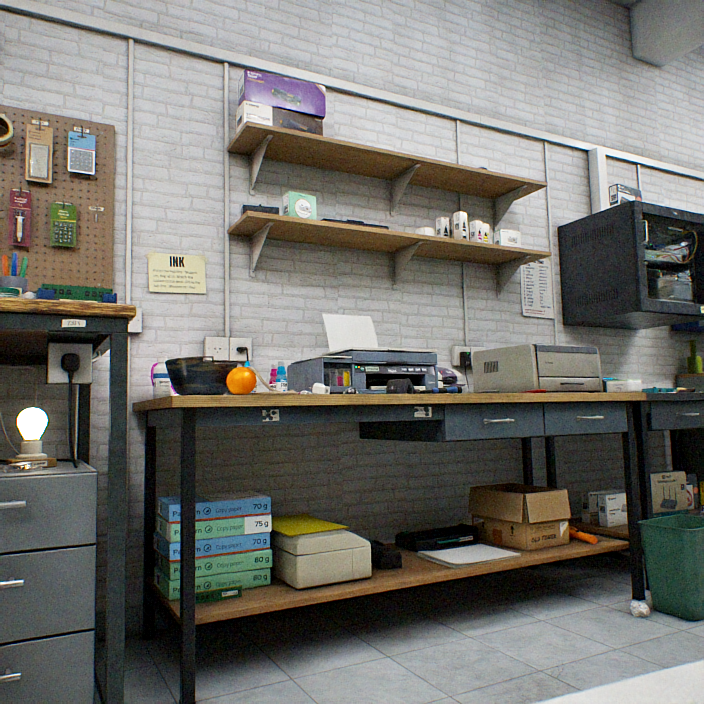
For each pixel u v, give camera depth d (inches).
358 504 97.68
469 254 106.60
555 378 92.26
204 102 92.41
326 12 103.88
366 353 80.01
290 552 72.47
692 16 128.00
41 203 79.96
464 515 106.85
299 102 92.82
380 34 108.60
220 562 71.14
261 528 73.74
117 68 86.98
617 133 135.53
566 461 119.07
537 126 124.33
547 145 125.11
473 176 104.89
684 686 9.44
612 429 90.60
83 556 48.42
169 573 69.19
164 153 88.88
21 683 45.70
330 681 65.06
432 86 112.85
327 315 93.20
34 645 46.32
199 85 92.31
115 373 50.09
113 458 49.39
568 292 120.85
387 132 107.24
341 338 92.08
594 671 65.96
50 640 46.83
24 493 46.99
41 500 47.47
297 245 97.18
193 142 91.02
